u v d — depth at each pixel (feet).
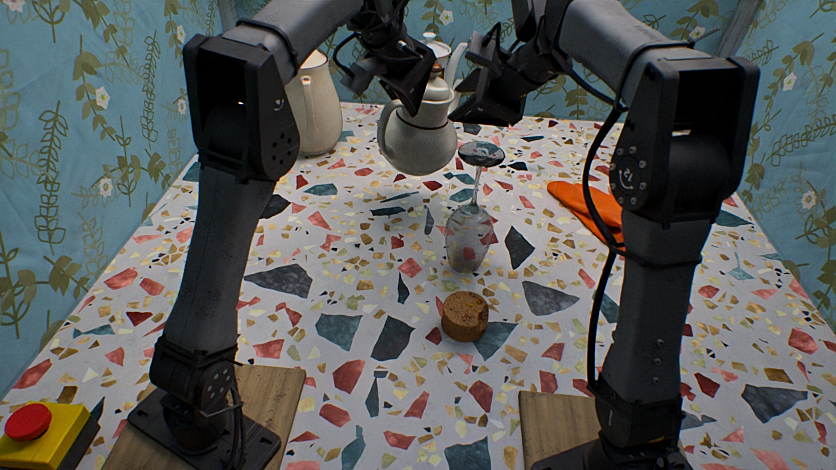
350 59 4.020
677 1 3.546
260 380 2.177
